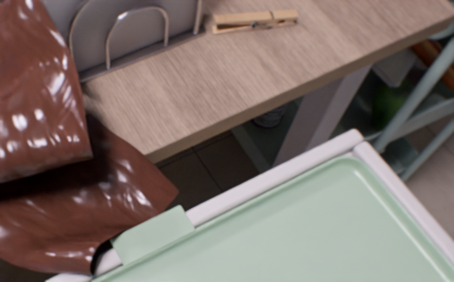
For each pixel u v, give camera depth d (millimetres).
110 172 402
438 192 1249
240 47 472
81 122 330
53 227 377
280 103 465
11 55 369
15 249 362
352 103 910
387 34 485
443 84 937
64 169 402
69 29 390
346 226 385
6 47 369
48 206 385
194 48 470
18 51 366
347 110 903
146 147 417
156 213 398
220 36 478
